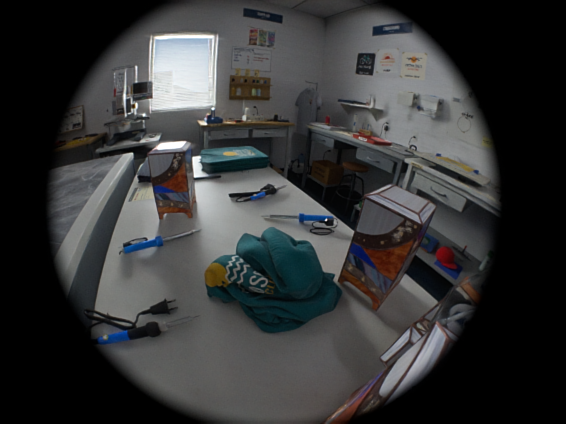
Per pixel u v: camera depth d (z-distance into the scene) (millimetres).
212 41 2269
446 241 1615
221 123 2230
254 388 233
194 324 323
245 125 2352
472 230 1420
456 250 1477
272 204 753
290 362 276
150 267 430
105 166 818
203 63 2298
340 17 2302
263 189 847
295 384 242
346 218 2319
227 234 577
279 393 228
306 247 372
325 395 223
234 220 644
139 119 2001
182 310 346
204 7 1867
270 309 323
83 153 2011
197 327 319
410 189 2081
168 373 231
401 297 392
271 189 810
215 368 256
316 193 2876
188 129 2607
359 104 2398
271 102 2943
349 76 2547
